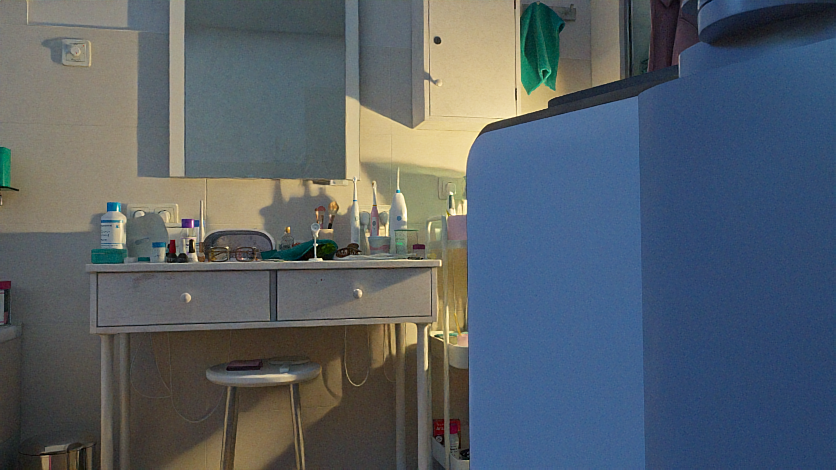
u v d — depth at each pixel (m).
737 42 0.212
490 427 0.337
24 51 2.160
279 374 1.915
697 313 0.222
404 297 1.996
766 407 0.203
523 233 0.318
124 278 1.819
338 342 2.364
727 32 0.210
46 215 2.161
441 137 2.473
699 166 0.222
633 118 0.266
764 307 0.203
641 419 0.261
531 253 0.313
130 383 2.204
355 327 2.380
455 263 2.471
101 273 1.807
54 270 2.162
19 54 2.156
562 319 0.297
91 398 2.176
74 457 1.964
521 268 0.319
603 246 0.278
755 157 0.206
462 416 2.460
